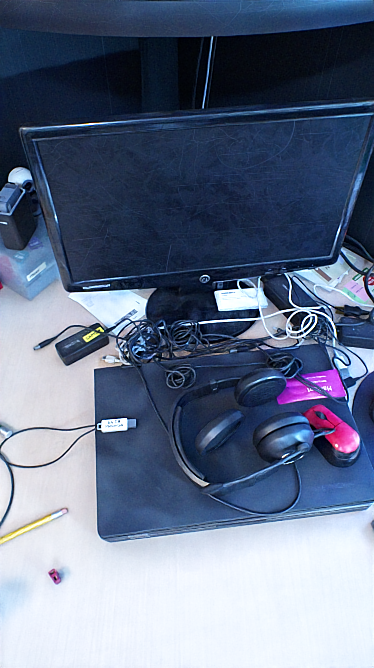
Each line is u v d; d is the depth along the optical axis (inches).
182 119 23.88
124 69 37.25
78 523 26.08
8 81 31.26
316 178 27.83
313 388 28.40
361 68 30.07
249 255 31.75
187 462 24.80
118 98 38.41
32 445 28.86
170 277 32.11
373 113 25.10
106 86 36.94
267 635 22.90
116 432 27.23
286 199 28.68
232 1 14.85
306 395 28.37
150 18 15.08
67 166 25.03
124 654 22.44
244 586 24.19
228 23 15.27
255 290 35.43
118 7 14.91
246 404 27.24
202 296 35.25
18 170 33.14
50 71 32.96
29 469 27.95
